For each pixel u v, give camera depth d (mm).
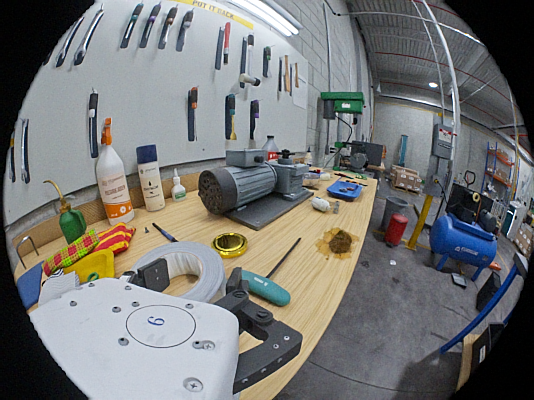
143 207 423
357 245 287
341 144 1277
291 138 1017
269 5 396
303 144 1167
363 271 1278
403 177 4078
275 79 736
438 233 1076
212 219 378
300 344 56
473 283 601
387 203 1873
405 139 5755
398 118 5791
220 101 547
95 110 210
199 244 213
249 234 325
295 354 54
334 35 1223
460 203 926
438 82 2964
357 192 549
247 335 132
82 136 204
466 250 751
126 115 301
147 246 254
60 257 97
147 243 263
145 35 201
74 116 156
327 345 684
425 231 1834
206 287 145
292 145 1049
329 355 615
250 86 630
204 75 448
